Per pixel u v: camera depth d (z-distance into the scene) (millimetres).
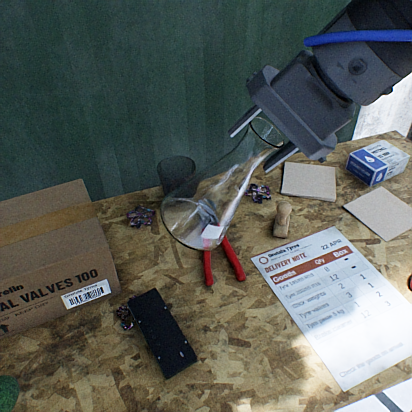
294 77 394
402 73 353
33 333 691
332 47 357
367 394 614
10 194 991
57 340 680
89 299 718
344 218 884
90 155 997
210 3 863
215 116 1056
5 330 671
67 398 609
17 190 990
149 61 892
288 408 592
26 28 770
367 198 922
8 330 675
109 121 967
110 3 799
